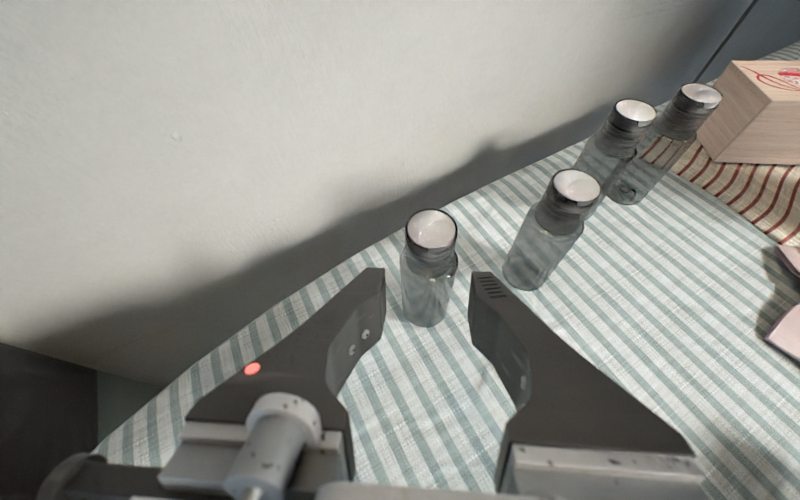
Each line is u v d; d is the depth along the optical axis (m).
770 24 0.722
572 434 0.076
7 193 0.247
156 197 0.308
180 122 0.271
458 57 0.365
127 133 0.258
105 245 0.317
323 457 0.074
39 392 0.326
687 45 0.604
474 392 0.206
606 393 0.086
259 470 0.060
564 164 0.323
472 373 0.212
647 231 0.274
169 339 0.472
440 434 0.193
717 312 0.232
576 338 0.224
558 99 0.522
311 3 0.256
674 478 0.069
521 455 0.072
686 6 0.512
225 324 0.514
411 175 0.476
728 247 0.263
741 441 0.187
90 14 0.202
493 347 0.124
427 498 0.055
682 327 0.226
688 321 0.229
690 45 0.610
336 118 0.343
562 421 0.079
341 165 0.394
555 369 0.093
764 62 0.298
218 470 0.072
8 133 0.223
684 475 0.069
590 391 0.087
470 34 0.351
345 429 0.079
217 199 0.342
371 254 0.268
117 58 0.223
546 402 0.084
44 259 0.298
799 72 0.285
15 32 0.192
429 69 0.357
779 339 0.215
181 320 0.454
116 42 0.217
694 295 0.240
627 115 0.205
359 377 0.212
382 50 0.314
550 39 0.416
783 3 0.678
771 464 0.181
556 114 0.552
